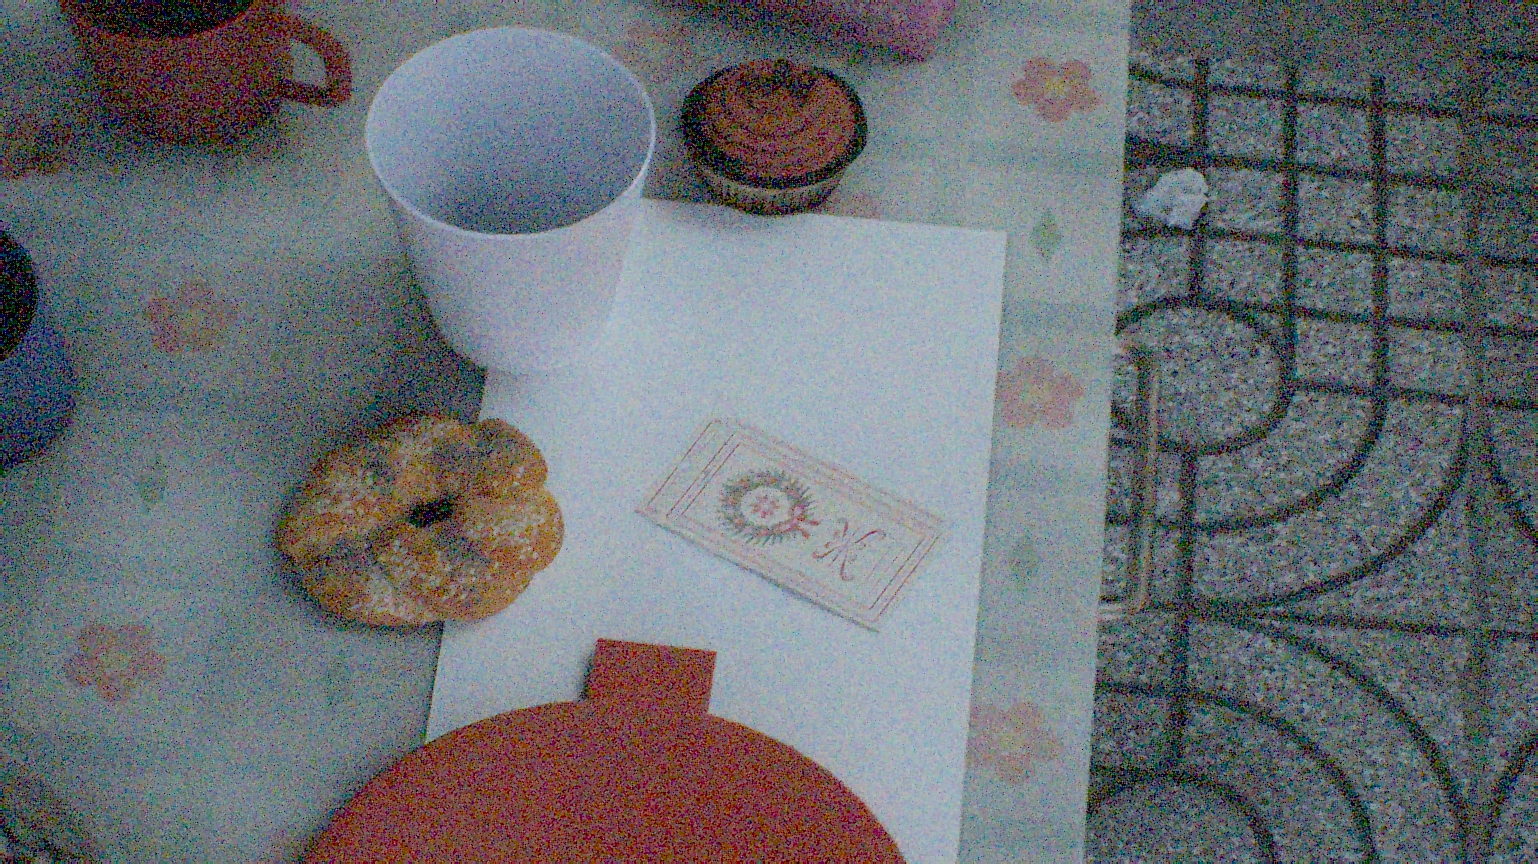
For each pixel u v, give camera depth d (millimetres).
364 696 906
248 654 910
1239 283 1899
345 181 993
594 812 882
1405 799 1737
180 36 1012
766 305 978
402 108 859
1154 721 1752
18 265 896
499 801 881
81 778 887
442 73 862
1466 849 1724
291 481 939
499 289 865
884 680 917
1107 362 978
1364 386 1869
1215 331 1881
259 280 973
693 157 989
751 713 909
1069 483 956
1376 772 1744
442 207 932
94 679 903
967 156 1013
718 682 914
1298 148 1952
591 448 949
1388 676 1775
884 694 915
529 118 900
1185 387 1860
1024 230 1000
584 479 944
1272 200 1931
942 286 986
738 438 951
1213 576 1799
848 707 912
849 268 987
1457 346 1887
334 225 985
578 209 946
